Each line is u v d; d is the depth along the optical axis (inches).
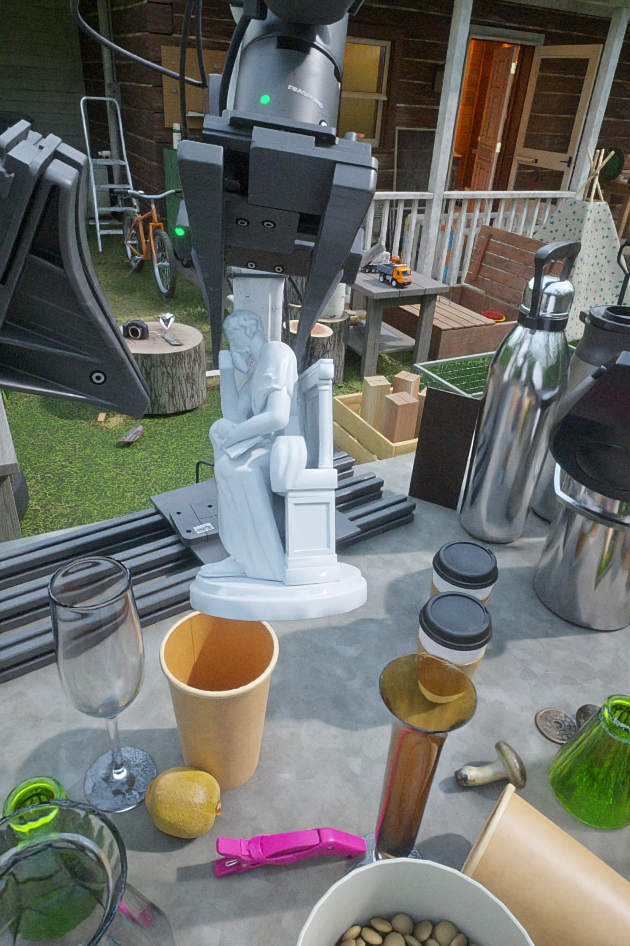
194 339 131.31
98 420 125.24
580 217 179.93
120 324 178.41
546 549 29.06
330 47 13.20
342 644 26.62
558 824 20.54
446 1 245.19
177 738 22.34
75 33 289.70
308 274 14.35
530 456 30.40
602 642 27.68
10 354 11.69
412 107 259.48
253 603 12.40
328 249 12.97
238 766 20.20
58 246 10.75
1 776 20.74
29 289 11.07
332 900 13.82
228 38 216.90
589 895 16.01
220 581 13.35
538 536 34.17
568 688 25.37
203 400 136.41
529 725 23.74
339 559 31.43
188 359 127.45
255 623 20.36
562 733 23.44
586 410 20.72
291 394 13.02
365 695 24.45
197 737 19.13
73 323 11.59
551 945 15.92
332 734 22.87
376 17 236.12
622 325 29.63
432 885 14.52
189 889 18.20
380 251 148.83
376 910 15.00
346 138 12.15
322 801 20.70
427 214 191.79
